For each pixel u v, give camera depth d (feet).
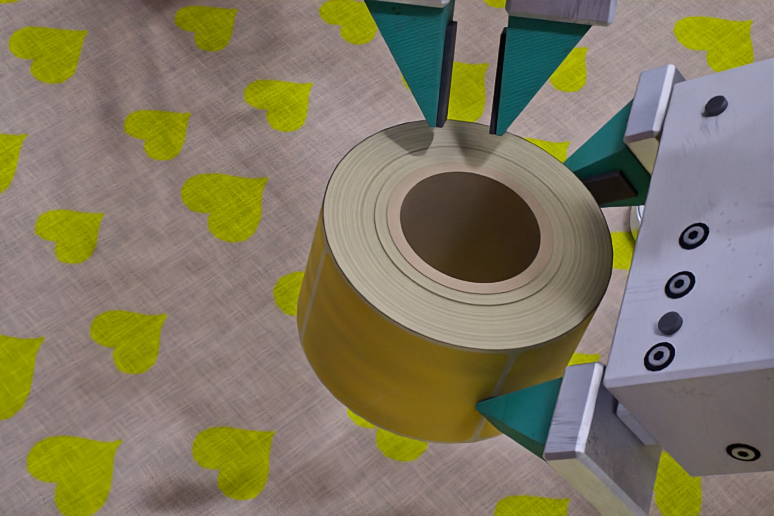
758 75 1.270
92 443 2.190
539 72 1.287
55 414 2.213
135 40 2.643
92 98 2.561
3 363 2.256
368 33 2.688
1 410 2.211
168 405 2.234
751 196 1.185
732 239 1.169
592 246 1.350
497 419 1.280
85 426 2.205
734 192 1.200
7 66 2.590
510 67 1.289
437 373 1.286
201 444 2.200
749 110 1.250
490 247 1.438
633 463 1.214
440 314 1.268
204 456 2.190
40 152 2.488
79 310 2.318
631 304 1.193
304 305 1.391
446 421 1.344
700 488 2.212
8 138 2.500
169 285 2.355
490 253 1.443
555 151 2.560
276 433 2.219
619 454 1.199
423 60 1.300
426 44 1.292
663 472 2.223
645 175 1.397
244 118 2.558
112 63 2.609
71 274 2.355
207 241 2.407
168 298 2.341
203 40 2.653
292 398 2.254
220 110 2.564
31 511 2.123
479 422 1.353
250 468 2.183
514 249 1.407
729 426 1.155
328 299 1.318
